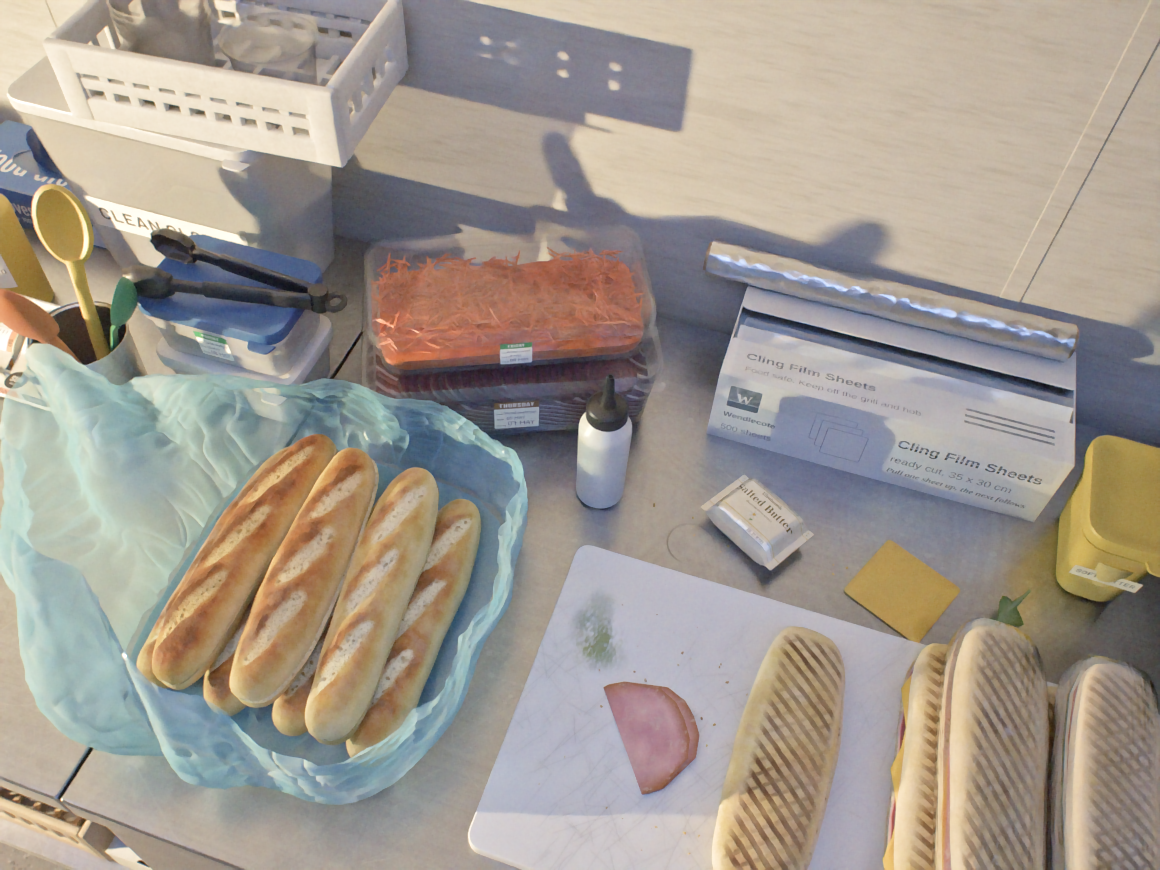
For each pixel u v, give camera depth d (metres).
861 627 0.978
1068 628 1.001
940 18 0.895
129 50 1.073
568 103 1.087
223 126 0.983
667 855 0.839
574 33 1.021
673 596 0.993
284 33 1.092
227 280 1.050
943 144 0.984
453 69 1.101
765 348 1.086
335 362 1.192
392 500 0.964
